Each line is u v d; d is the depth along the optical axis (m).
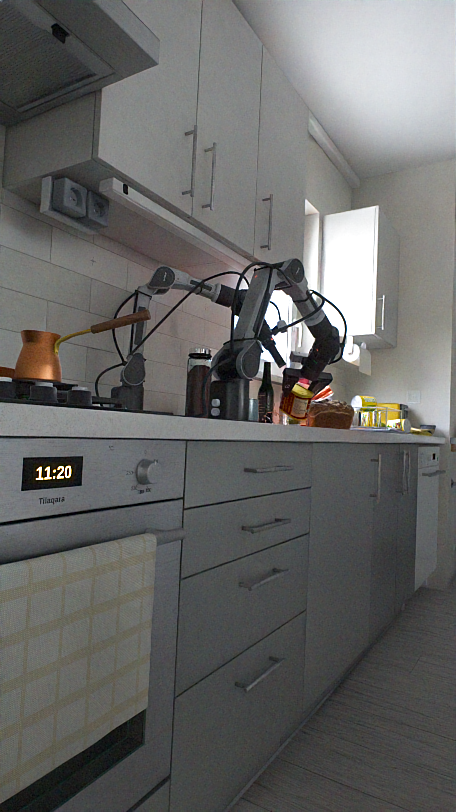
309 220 3.110
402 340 3.326
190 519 0.974
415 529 2.623
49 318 1.426
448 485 3.155
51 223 1.428
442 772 1.406
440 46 2.317
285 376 1.499
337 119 2.886
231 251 1.664
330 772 1.385
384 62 2.431
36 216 1.386
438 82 2.550
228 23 1.573
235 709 1.125
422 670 2.022
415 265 3.314
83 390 0.823
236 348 1.169
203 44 1.463
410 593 2.547
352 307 2.992
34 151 1.243
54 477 0.703
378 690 1.846
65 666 0.648
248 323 1.171
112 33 0.975
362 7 2.126
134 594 0.754
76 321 1.508
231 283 2.052
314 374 1.486
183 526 0.956
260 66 1.747
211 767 1.047
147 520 0.869
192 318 1.994
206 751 1.031
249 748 1.180
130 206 1.304
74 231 1.497
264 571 1.231
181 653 0.955
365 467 1.882
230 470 1.093
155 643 0.891
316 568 1.508
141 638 0.769
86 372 1.543
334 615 1.637
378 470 1.915
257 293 1.197
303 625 1.433
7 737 0.579
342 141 3.099
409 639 2.329
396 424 2.755
